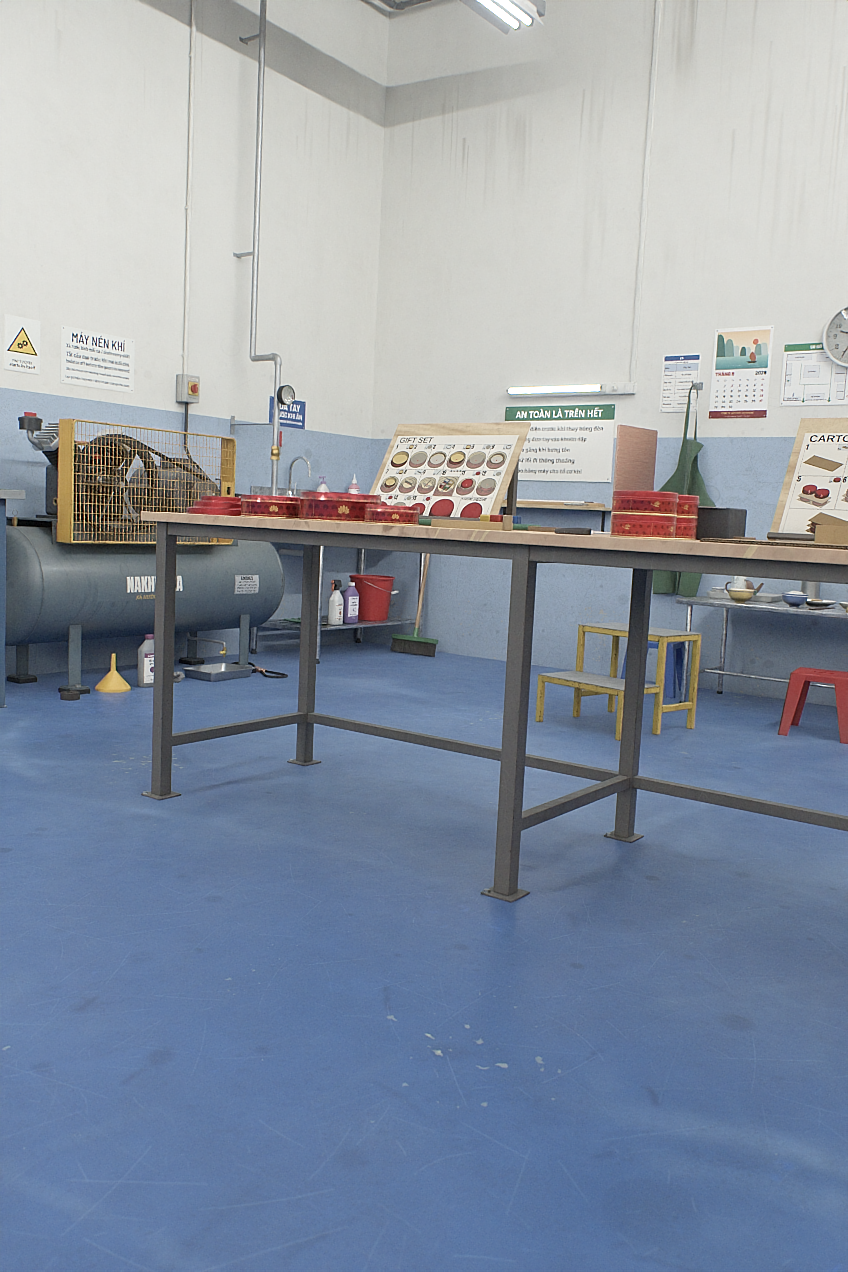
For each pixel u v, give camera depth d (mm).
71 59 4863
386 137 6632
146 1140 1397
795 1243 1256
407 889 2383
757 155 5308
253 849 2611
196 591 5029
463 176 6320
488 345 6288
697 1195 1338
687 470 5492
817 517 2398
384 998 1841
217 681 5096
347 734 4021
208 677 5076
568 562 2224
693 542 2026
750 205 5343
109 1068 1570
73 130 4908
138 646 5516
